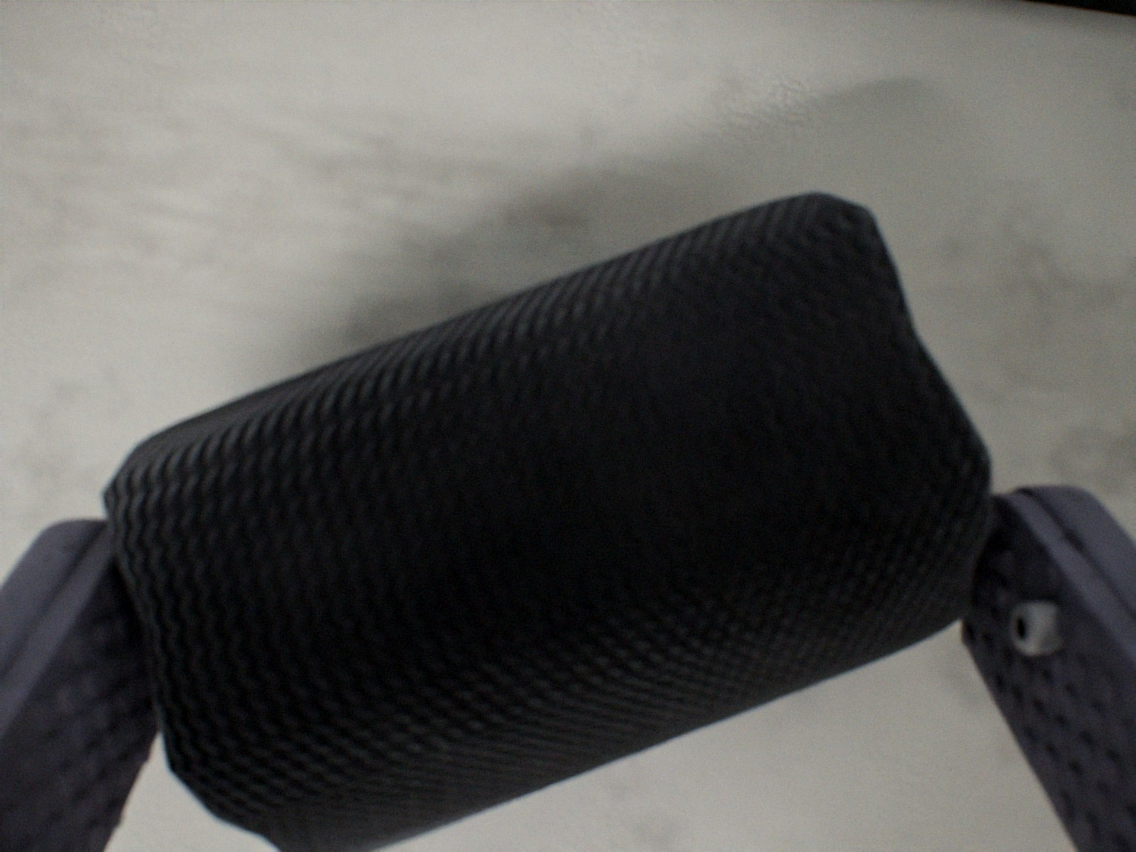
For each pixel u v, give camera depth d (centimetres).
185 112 16.1
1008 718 11.0
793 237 10.0
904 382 9.4
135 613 10.6
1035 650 9.8
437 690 9.3
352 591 9.3
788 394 9.4
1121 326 15.0
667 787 14.3
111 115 16.1
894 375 9.5
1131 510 14.6
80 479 15.2
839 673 11.5
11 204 15.9
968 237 15.3
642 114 15.8
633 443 9.4
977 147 15.5
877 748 14.3
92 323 15.6
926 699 14.3
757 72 15.8
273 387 10.6
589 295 10.0
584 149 15.7
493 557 9.3
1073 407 14.9
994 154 15.5
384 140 15.9
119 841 14.4
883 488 9.3
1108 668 8.9
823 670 11.0
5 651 8.8
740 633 9.7
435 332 10.5
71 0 16.4
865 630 10.4
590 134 15.8
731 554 9.3
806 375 9.5
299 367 15.4
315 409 9.9
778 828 14.1
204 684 9.2
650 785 14.3
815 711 14.4
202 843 14.4
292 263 15.6
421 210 15.7
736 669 10.2
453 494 9.4
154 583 9.5
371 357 10.4
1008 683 10.9
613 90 15.9
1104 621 9.0
